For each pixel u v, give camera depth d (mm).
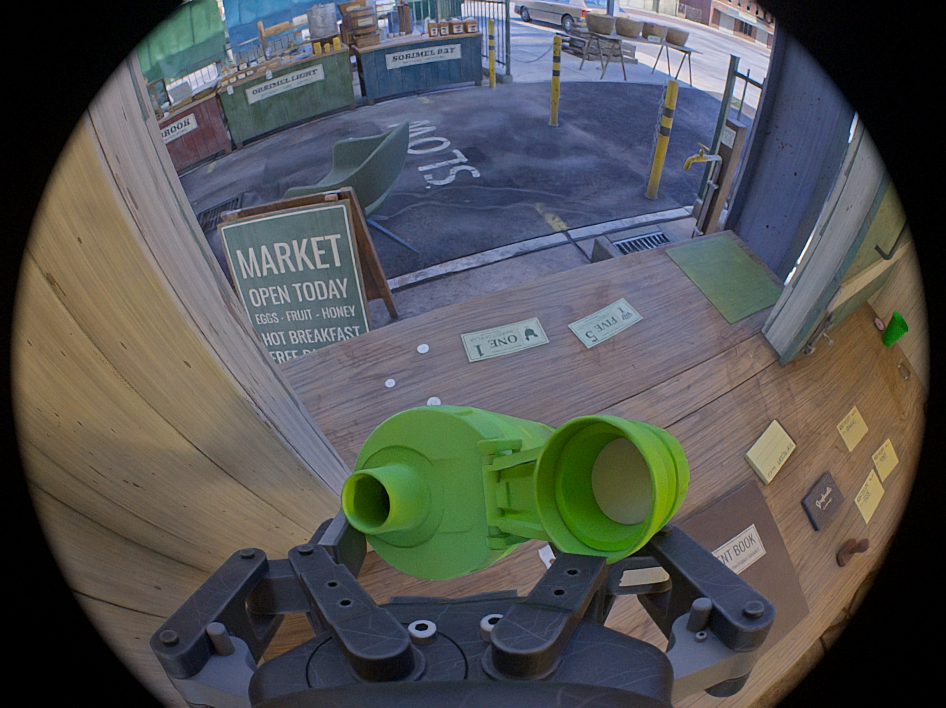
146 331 165
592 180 2861
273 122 3777
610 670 56
